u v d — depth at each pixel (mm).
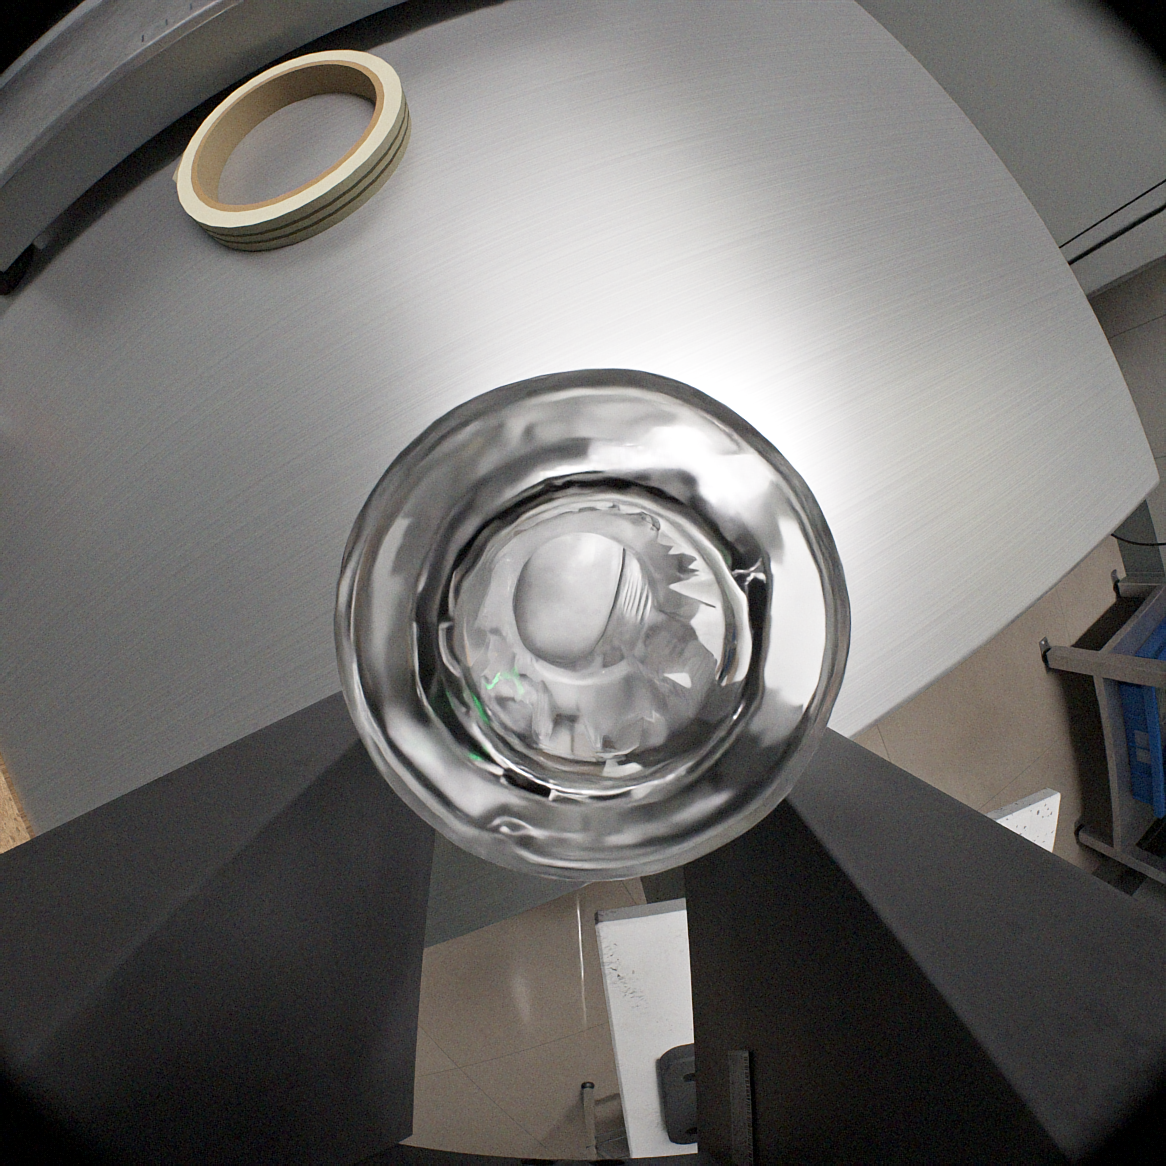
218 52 139
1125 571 1117
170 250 172
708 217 180
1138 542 1037
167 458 173
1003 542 185
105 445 171
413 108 176
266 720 175
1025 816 203
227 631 174
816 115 182
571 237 178
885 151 184
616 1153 1065
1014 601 185
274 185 174
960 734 1093
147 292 172
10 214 131
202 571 173
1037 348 186
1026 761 1103
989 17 309
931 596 184
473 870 177
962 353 185
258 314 174
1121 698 902
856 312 183
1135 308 762
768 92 182
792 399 181
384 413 176
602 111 179
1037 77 321
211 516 174
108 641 171
